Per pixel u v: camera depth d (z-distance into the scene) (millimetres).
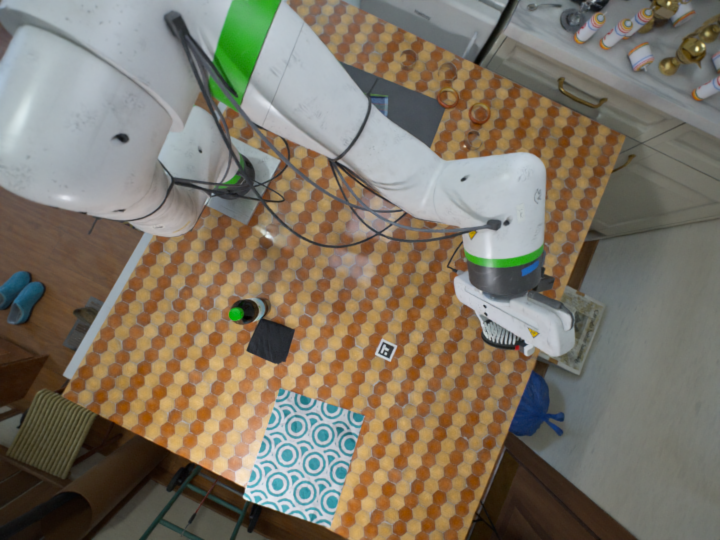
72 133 187
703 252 1073
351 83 305
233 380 751
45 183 184
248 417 744
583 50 754
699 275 1050
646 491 912
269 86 261
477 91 852
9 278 1470
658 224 1238
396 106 835
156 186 283
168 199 357
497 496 1420
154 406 738
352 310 779
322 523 724
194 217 552
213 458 731
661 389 999
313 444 742
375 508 734
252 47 239
